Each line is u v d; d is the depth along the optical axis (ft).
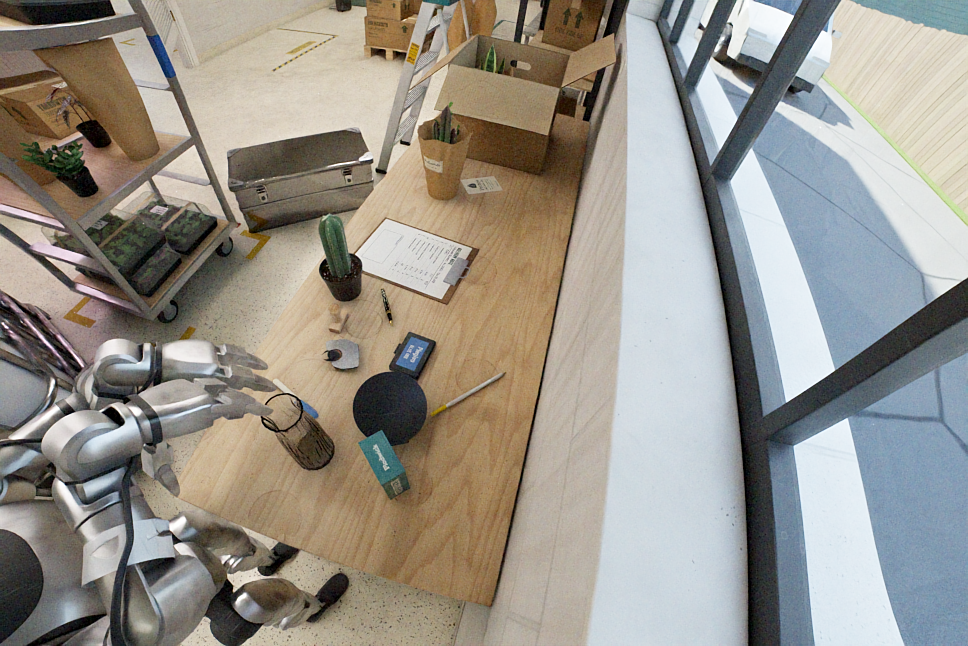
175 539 2.268
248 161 6.544
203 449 2.256
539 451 2.219
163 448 1.208
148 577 0.945
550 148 5.077
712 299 1.452
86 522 0.918
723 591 0.846
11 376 2.873
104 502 0.953
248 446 2.334
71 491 0.931
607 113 3.679
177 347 1.561
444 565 2.157
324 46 12.945
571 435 1.555
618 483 0.981
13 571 1.114
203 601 1.021
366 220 3.712
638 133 2.197
